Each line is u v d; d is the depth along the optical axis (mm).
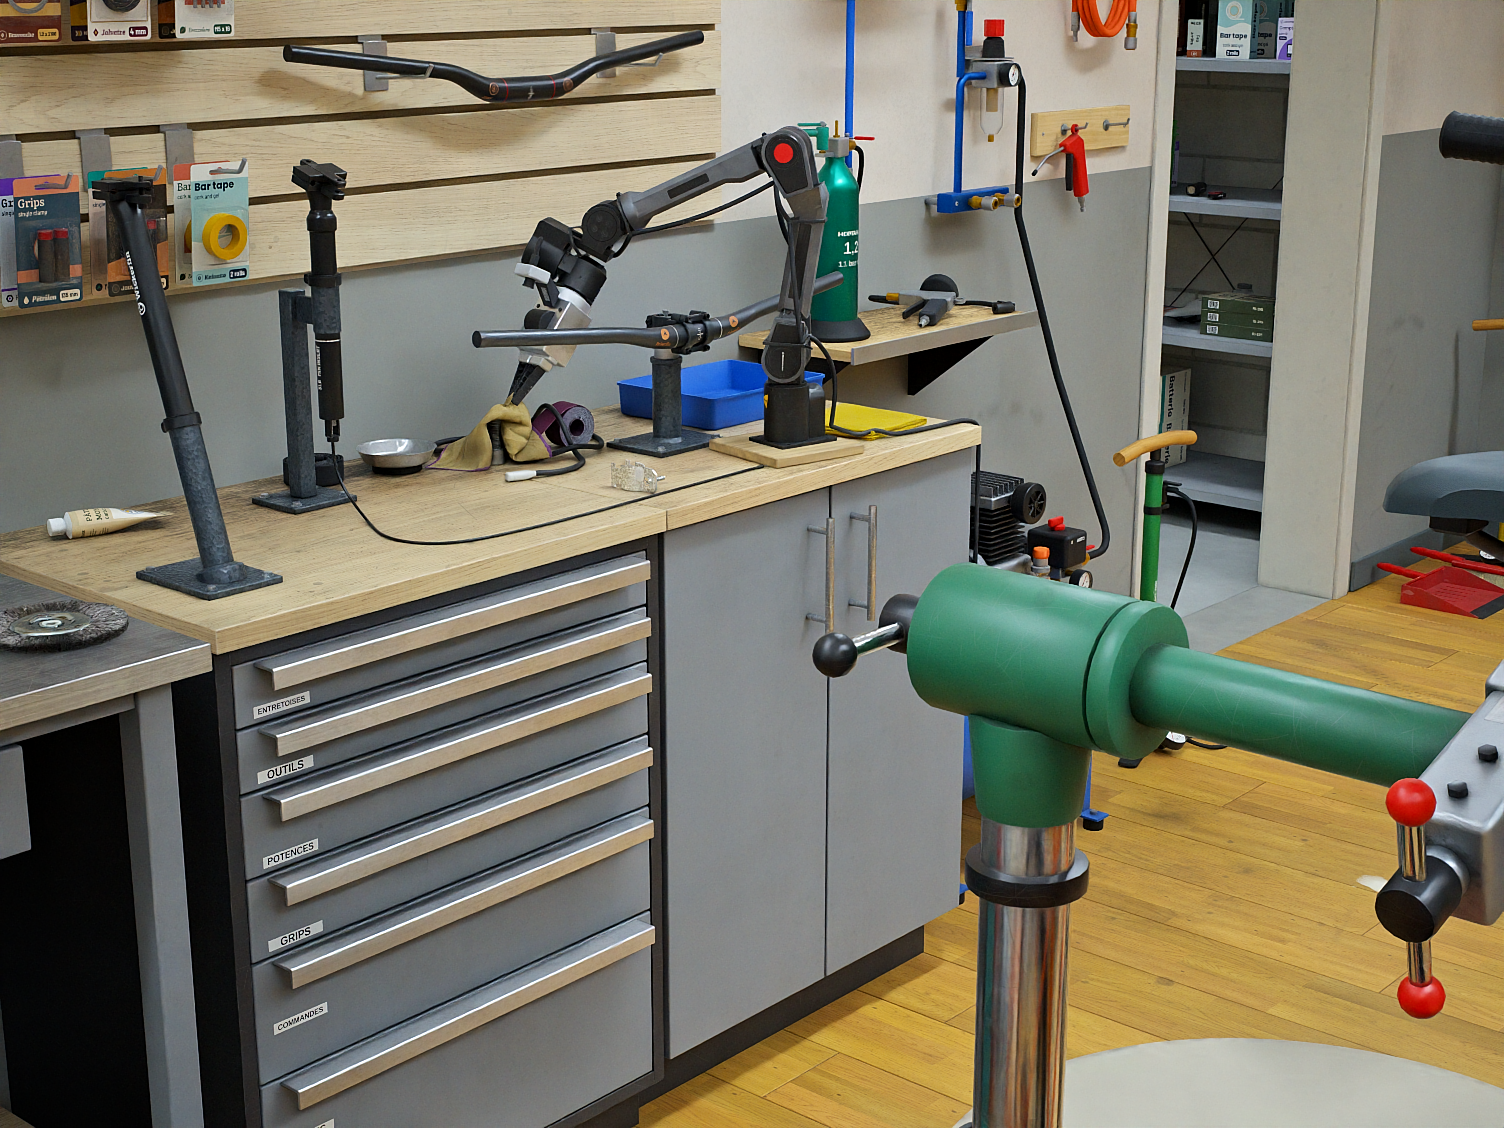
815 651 1133
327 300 2705
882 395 3983
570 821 2783
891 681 3259
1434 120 5510
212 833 2390
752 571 2968
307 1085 2485
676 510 2812
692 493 2883
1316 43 5274
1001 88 4091
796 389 3072
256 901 2420
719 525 2899
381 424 3109
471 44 3086
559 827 2769
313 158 2916
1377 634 5265
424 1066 2663
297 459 2806
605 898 2860
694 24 3436
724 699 2972
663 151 3416
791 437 3088
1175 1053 2596
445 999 2670
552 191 3253
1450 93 5552
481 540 2651
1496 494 795
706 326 3087
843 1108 3100
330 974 2522
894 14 3814
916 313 3874
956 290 3835
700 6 3421
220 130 2799
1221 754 4474
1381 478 5649
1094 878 3873
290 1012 2486
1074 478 4527
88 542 2641
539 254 3069
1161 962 3550
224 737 2347
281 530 2697
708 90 3487
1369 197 5287
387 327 3086
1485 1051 3262
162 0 2659
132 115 2700
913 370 4019
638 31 3347
